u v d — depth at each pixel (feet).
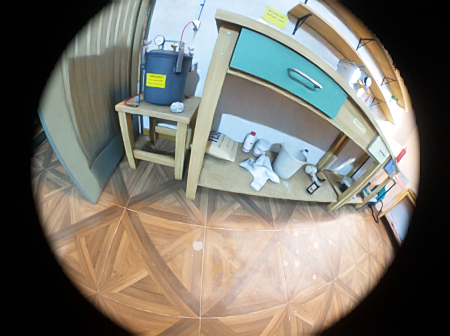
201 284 1.349
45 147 1.480
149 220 1.843
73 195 1.394
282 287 1.474
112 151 2.075
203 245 1.844
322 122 3.219
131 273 1.107
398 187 3.451
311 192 2.747
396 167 1.925
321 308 1.045
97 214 1.465
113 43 1.081
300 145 3.832
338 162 4.375
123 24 1.008
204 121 1.365
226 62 0.958
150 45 1.896
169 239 1.738
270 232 2.349
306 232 2.520
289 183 2.931
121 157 2.507
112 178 2.089
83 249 0.943
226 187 2.284
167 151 3.246
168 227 1.883
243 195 2.924
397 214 3.146
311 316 0.948
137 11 1.074
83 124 1.144
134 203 1.946
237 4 1.402
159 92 1.645
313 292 1.361
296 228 2.559
